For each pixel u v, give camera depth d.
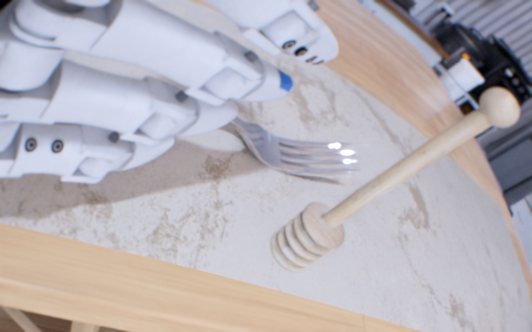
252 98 0.087
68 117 0.059
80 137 0.074
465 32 1.320
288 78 0.094
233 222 0.145
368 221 0.202
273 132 0.182
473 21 1.407
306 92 0.221
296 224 0.137
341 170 0.175
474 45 1.348
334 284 0.167
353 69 0.304
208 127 0.098
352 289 0.173
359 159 0.224
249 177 0.159
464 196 0.338
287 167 0.172
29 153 0.063
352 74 0.295
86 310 0.109
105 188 0.117
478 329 0.248
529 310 0.364
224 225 0.142
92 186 0.114
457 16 1.412
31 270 0.094
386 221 0.214
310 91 0.225
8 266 0.089
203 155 0.148
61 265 0.100
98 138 0.078
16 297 0.096
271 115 0.187
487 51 1.485
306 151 0.179
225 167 0.153
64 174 0.079
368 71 0.330
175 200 0.132
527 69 1.634
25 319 0.702
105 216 0.114
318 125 0.211
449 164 0.350
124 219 0.118
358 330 0.166
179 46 0.054
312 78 0.237
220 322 0.127
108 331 0.966
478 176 0.427
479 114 0.080
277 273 0.149
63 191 0.107
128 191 0.122
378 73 0.349
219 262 0.135
